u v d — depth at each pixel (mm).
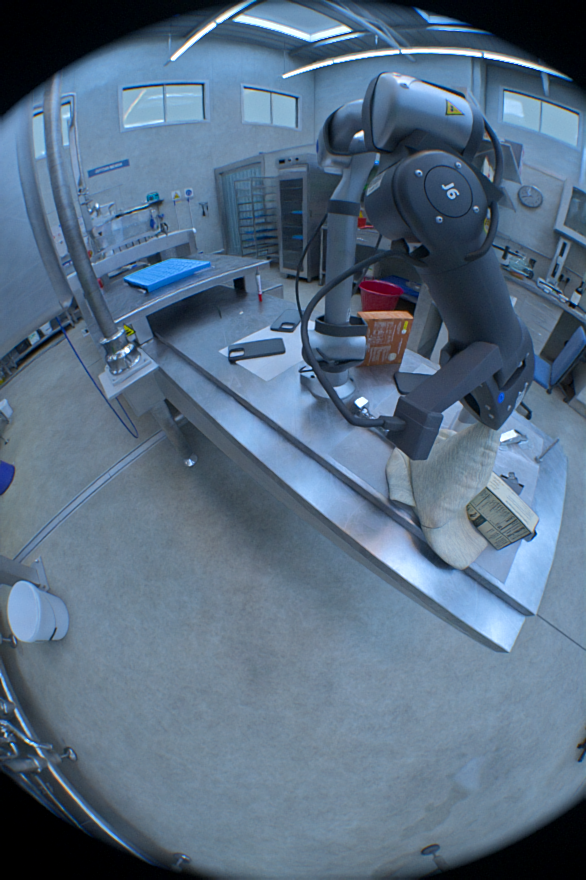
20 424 1684
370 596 1013
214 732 595
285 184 2363
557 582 919
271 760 525
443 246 118
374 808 308
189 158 2769
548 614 820
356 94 2236
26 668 495
